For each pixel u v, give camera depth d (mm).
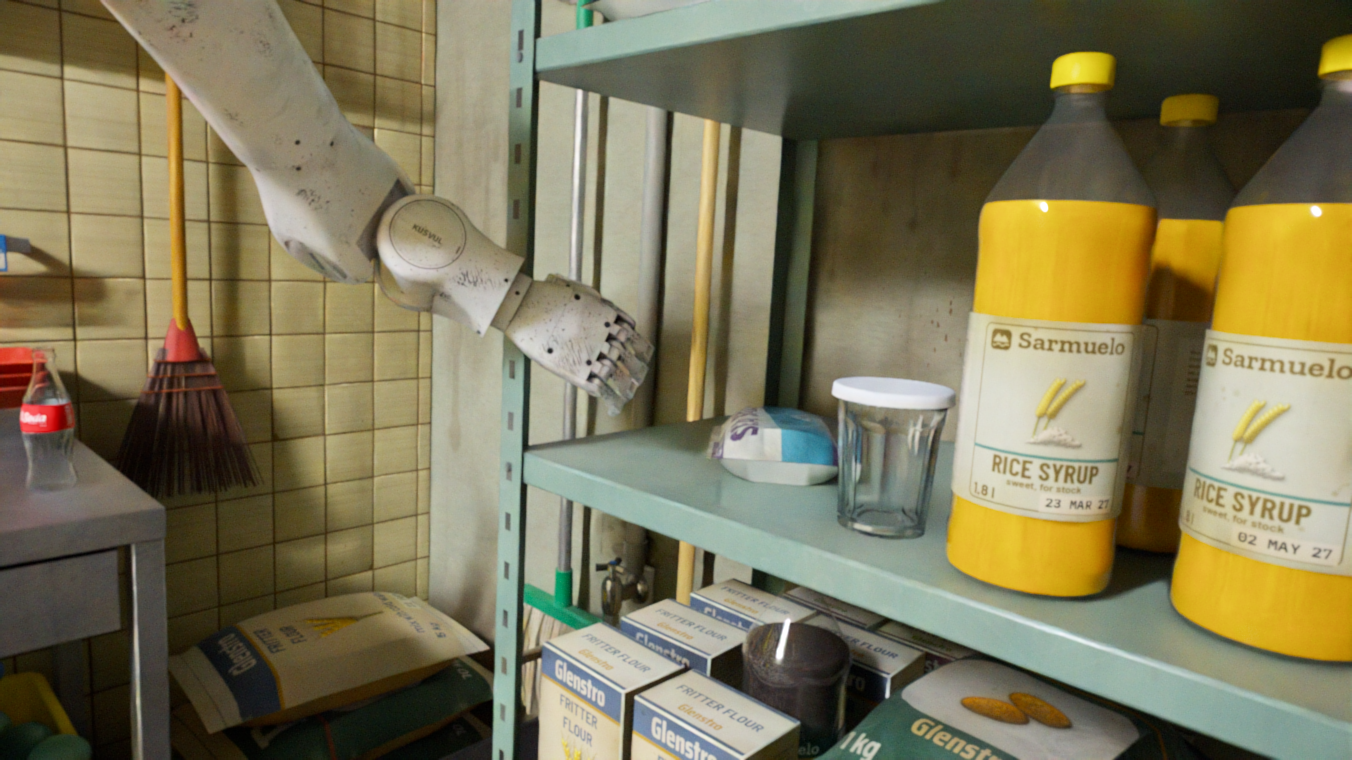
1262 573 446
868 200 1058
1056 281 485
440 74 1710
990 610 497
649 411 1323
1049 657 475
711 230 1168
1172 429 586
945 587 524
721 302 1236
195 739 1359
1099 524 507
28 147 1266
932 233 1002
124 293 1380
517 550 818
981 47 591
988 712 664
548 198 1497
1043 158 909
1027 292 495
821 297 1116
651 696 753
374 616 1529
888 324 1050
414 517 1826
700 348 1188
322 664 1361
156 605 1004
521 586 868
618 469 767
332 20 1559
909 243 1024
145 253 1395
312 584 1683
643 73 737
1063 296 484
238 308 1510
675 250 1293
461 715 1555
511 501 819
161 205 1402
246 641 1406
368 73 1623
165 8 468
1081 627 475
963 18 526
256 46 516
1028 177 921
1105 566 515
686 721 716
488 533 1700
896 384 637
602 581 1464
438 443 1810
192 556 1512
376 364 1715
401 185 701
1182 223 571
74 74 1293
